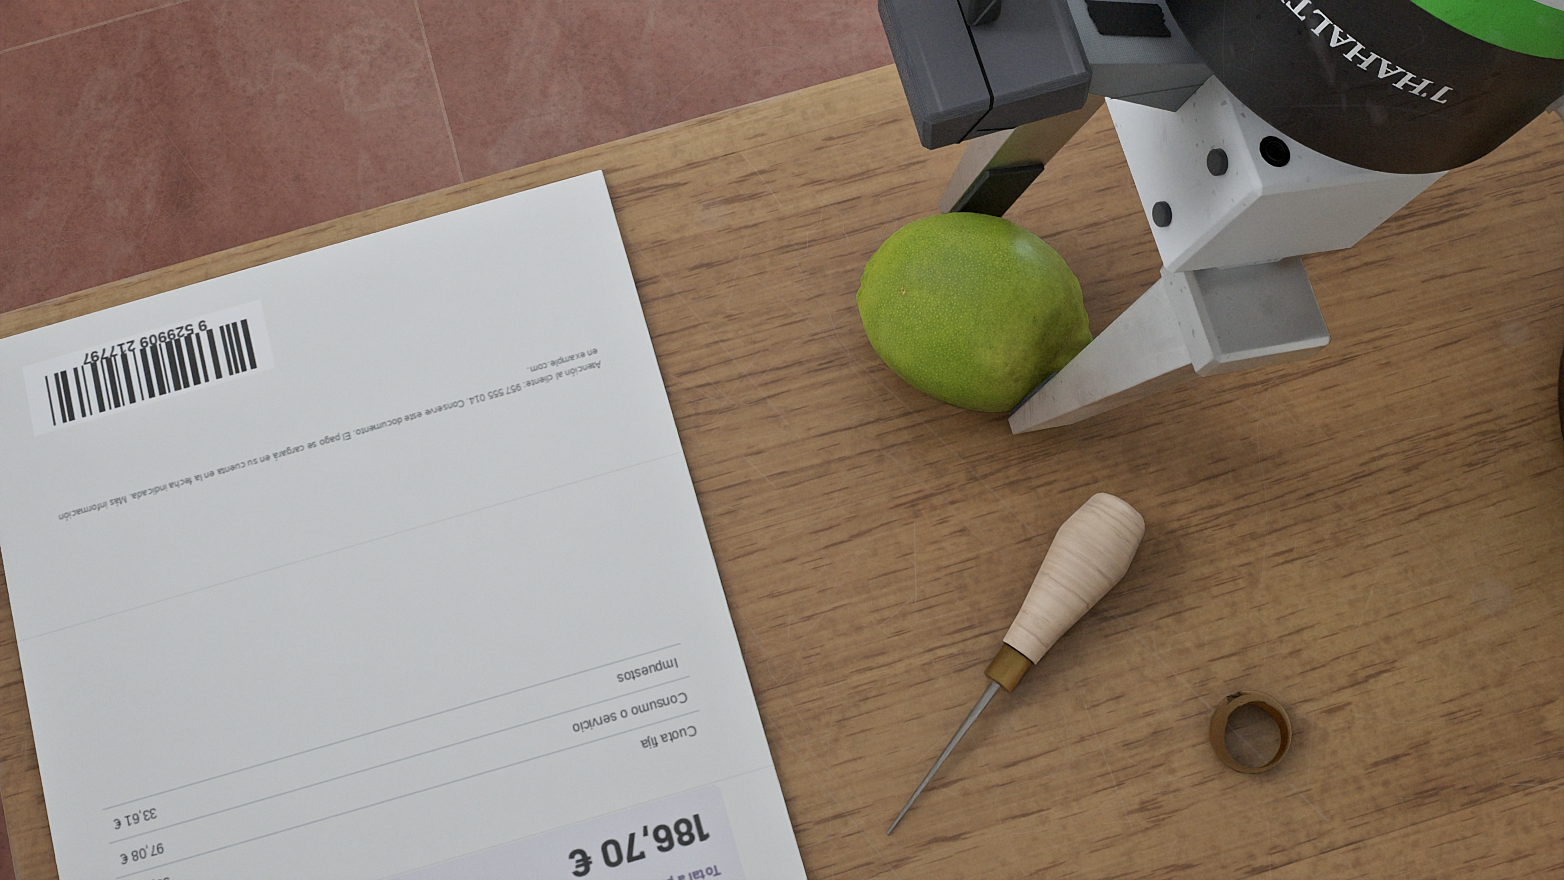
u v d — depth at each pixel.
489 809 0.568
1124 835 0.562
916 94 0.398
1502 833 0.559
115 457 0.604
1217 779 0.566
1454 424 0.596
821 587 0.587
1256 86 0.394
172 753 0.576
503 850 0.564
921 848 0.563
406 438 0.603
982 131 0.407
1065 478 0.595
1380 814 0.562
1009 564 0.588
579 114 1.481
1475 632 0.577
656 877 0.560
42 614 0.590
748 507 0.596
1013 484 0.595
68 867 0.567
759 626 0.585
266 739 0.576
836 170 0.628
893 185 0.626
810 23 1.498
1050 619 0.566
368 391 0.608
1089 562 0.565
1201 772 0.567
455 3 1.514
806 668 0.580
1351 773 0.565
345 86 1.495
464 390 0.607
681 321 0.615
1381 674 0.574
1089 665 0.578
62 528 0.598
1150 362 0.497
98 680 0.583
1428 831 0.560
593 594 0.586
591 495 0.595
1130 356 0.505
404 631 0.585
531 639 0.583
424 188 1.467
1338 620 0.579
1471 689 0.572
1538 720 0.568
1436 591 0.581
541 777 0.570
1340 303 0.609
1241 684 0.574
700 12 1.504
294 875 0.564
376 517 0.596
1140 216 0.620
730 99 1.481
